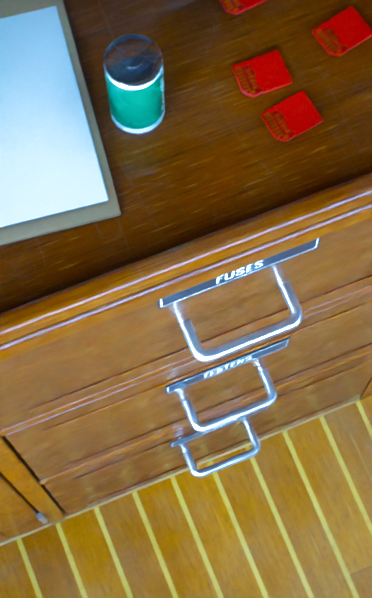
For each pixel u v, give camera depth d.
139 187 0.695
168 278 0.673
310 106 0.708
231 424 1.289
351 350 1.170
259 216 0.670
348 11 0.726
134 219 0.689
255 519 1.541
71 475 1.199
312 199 0.672
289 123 0.705
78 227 0.687
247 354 1.005
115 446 1.144
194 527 1.538
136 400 1.003
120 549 1.529
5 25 0.718
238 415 1.078
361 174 0.699
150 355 0.884
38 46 0.714
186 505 1.545
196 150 0.702
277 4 0.729
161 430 1.166
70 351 0.792
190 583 1.518
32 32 0.717
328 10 0.728
